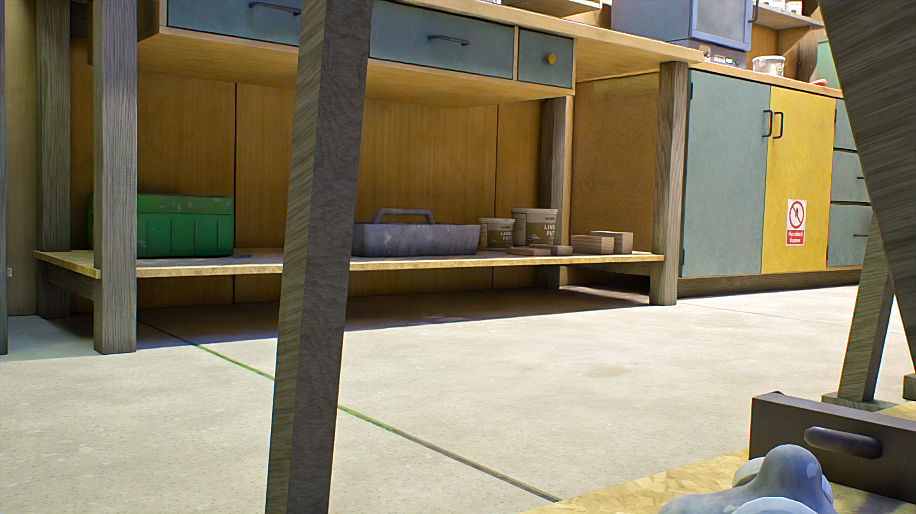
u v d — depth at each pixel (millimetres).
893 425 815
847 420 842
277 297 2700
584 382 1598
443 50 2187
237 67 2164
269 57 1994
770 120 3290
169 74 2327
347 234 661
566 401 1439
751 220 3317
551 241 2986
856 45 289
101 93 1690
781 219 3454
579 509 758
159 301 2463
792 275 3667
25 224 2225
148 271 1780
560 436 1220
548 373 1673
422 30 2141
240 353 1790
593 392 1514
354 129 646
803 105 3497
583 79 3420
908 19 275
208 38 1797
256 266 1934
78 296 2321
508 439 1196
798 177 3513
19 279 2226
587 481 1024
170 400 1364
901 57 277
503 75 2322
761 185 3344
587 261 2634
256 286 2652
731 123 3185
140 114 2390
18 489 939
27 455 1060
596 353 1917
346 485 984
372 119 2876
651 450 1163
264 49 1888
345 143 644
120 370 1583
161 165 2438
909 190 276
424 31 2145
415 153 2999
